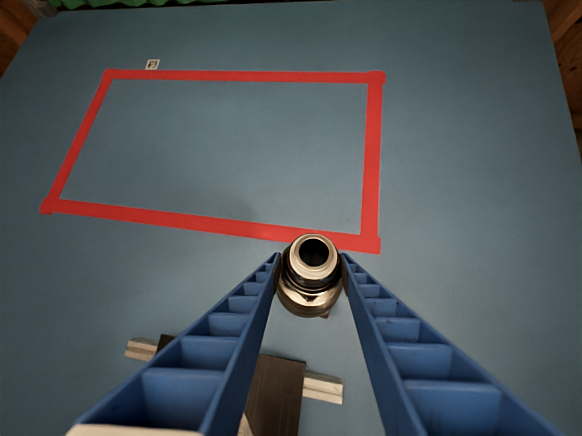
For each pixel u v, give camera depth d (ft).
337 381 1.369
